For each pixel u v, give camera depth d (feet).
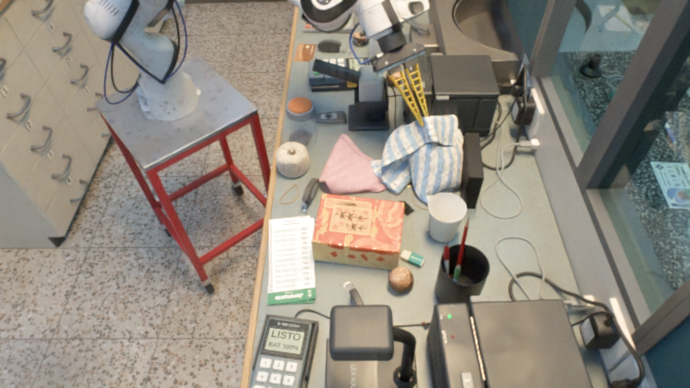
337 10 2.924
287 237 3.185
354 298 2.771
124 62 8.306
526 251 3.078
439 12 4.346
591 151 2.733
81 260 6.617
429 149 3.236
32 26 5.960
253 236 6.789
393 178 3.405
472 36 4.563
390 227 2.969
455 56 3.704
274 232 3.214
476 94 3.421
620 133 2.477
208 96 5.029
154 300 6.194
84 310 6.133
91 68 7.280
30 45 5.920
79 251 6.713
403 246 3.129
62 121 6.544
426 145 3.262
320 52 4.542
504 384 2.133
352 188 3.389
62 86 6.553
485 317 2.336
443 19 4.270
